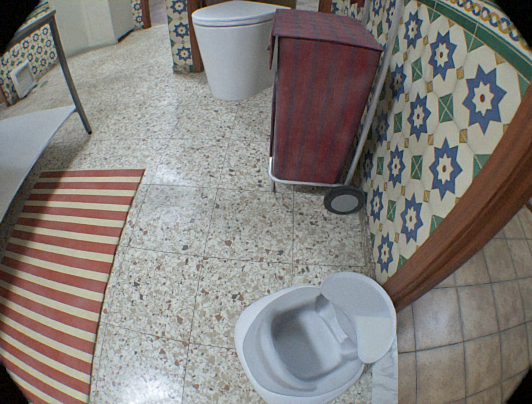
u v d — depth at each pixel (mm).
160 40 2442
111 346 771
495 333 788
